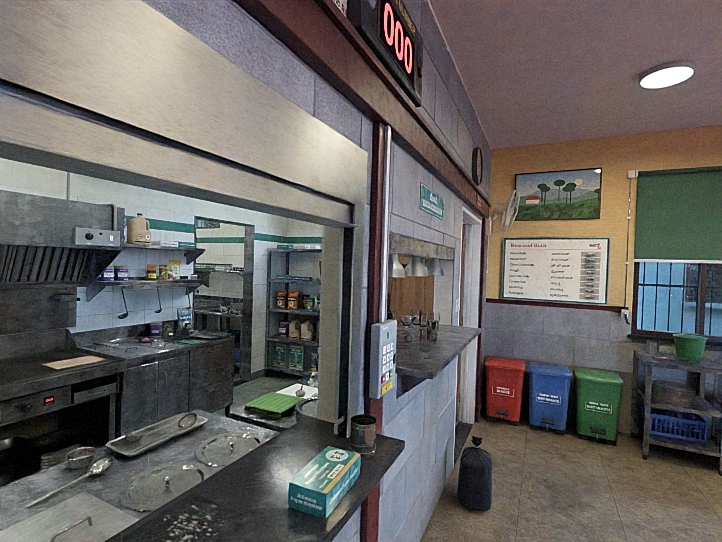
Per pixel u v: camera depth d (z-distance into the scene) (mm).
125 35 543
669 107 3081
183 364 3207
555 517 2417
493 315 4283
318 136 1007
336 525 821
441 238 2365
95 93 510
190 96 644
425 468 2219
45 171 2876
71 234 2482
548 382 3655
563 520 2390
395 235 1647
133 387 2819
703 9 1936
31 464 2387
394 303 4273
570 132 3703
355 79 1141
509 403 3825
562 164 3974
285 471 1022
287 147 889
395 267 1782
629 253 3714
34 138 463
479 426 3777
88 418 2905
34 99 463
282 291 5259
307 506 851
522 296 4134
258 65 833
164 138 632
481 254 3859
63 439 2616
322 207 1065
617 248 3758
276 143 852
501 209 3938
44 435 2627
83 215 2542
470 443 3403
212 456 1377
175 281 3613
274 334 5412
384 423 1598
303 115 942
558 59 2435
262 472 1014
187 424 1603
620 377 3744
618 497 2654
